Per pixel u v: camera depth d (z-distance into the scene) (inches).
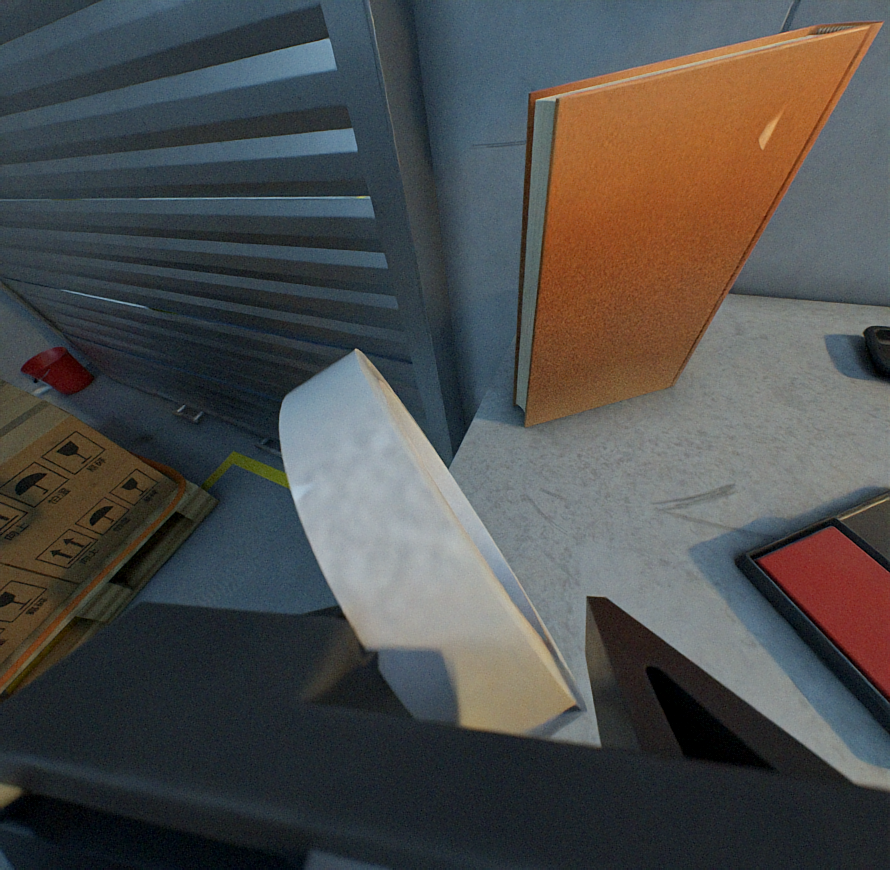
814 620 7.50
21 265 50.68
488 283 21.55
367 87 13.63
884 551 8.48
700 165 7.05
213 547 46.03
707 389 12.68
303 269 24.78
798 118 6.81
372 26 12.17
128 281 38.90
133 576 44.20
